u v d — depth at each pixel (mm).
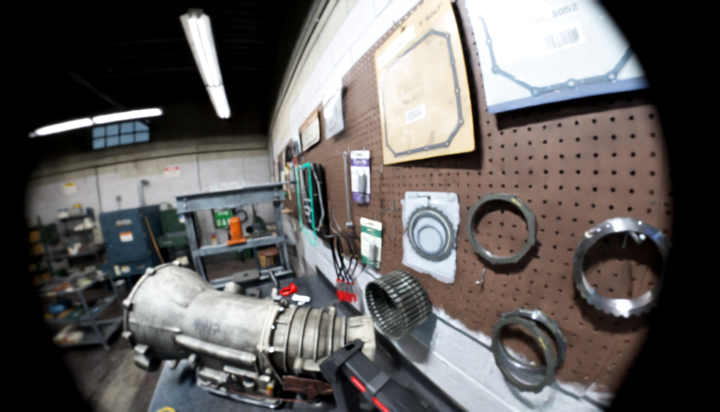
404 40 414
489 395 346
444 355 496
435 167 444
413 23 370
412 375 622
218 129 3920
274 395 511
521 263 285
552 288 233
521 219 282
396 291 491
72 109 1877
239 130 4161
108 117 1720
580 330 183
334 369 331
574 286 201
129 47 1475
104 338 1200
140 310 477
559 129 203
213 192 1315
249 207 4500
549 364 173
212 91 2120
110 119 1783
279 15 1841
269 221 4775
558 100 183
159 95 2883
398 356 699
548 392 223
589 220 182
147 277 568
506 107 254
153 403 408
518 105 236
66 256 1934
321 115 1047
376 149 646
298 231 2185
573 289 202
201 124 3711
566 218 213
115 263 2396
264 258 3487
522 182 273
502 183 306
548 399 219
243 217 4452
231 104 3970
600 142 155
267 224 4303
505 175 299
